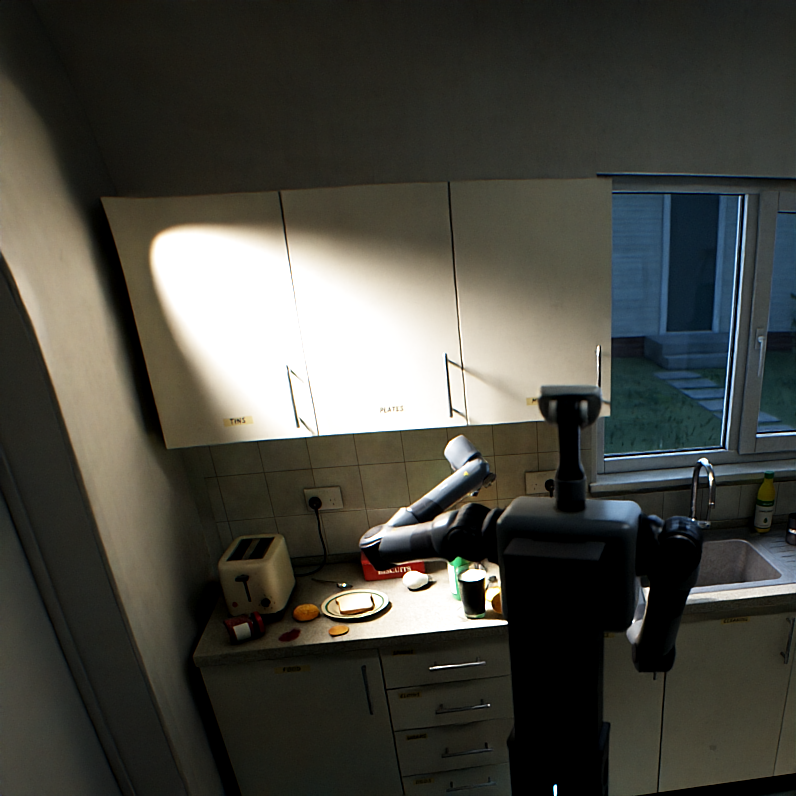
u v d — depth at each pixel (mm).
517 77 1964
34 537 1601
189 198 1732
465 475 1878
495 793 2577
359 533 2575
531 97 1996
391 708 2312
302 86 1890
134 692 1851
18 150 1509
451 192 1840
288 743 2309
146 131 1883
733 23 1993
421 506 1828
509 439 2502
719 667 2472
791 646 2482
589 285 2024
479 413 2151
